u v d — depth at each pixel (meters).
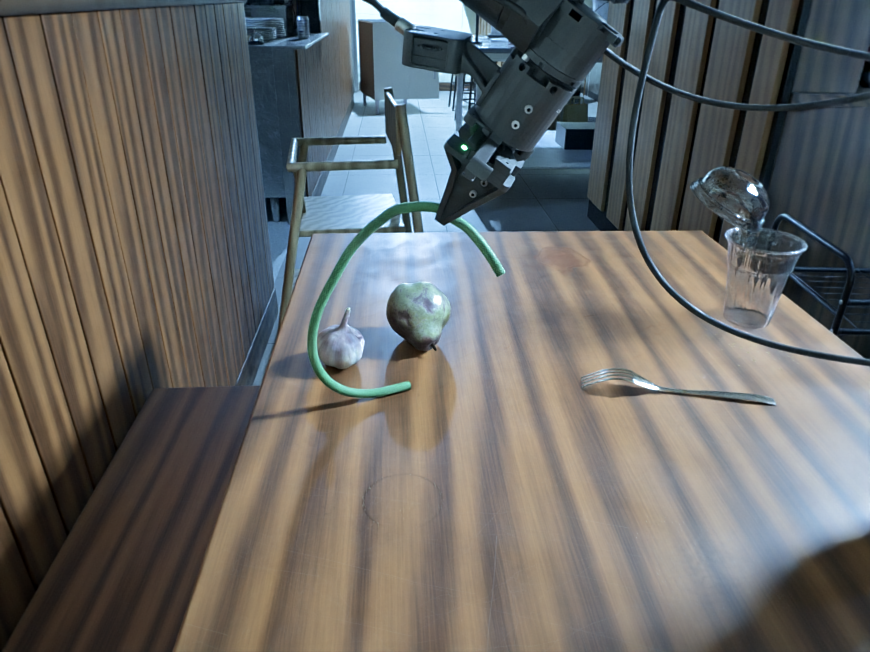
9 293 0.775
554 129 5.774
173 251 1.359
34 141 0.836
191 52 1.494
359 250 1.039
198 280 1.526
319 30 4.104
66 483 0.900
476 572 0.463
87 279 0.977
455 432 0.611
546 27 0.448
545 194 4.063
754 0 1.862
